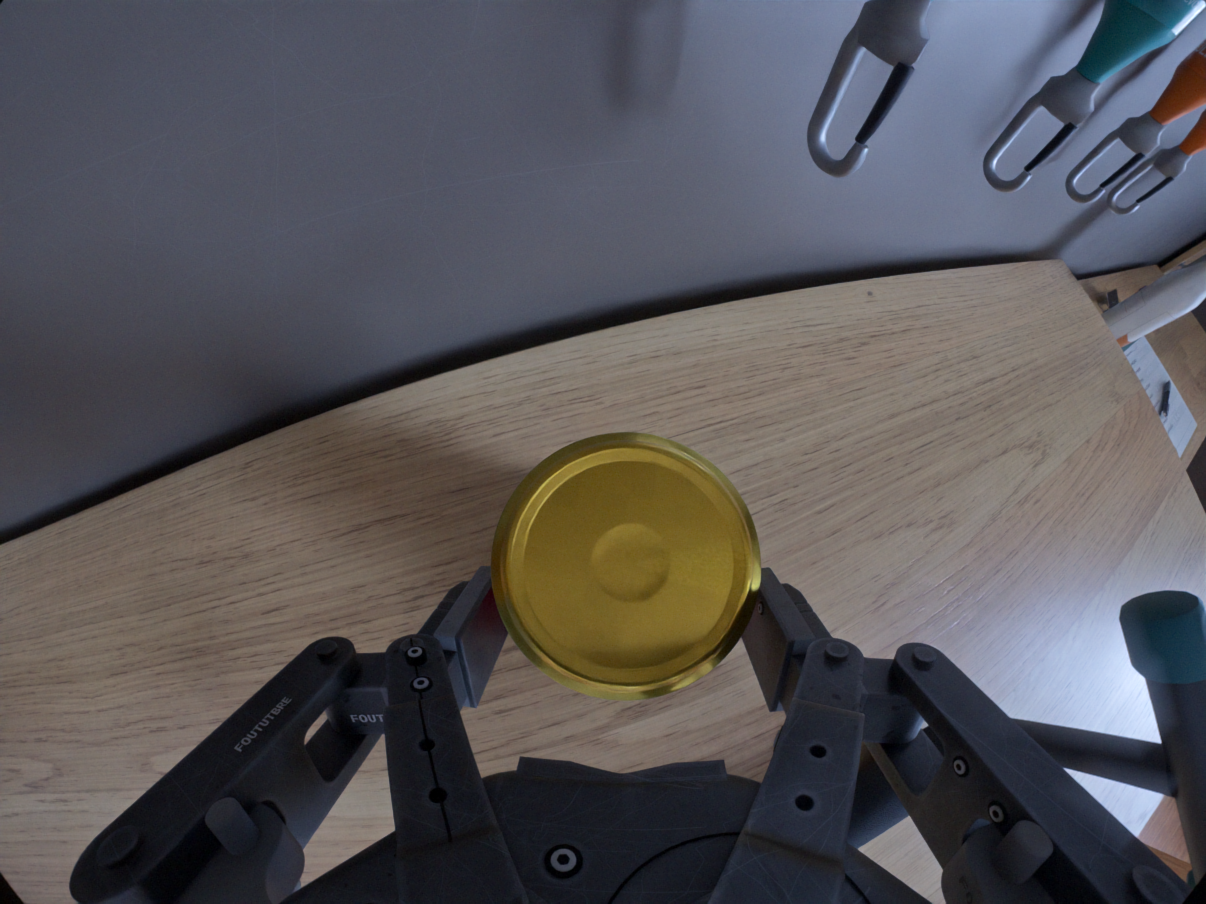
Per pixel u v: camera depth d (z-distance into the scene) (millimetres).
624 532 100
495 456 197
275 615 162
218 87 62
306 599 167
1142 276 496
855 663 64
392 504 186
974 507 198
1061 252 339
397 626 167
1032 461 212
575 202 156
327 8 59
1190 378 394
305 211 111
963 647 169
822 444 207
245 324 141
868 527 192
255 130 77
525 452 198
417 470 193
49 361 92
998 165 173
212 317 127
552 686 163
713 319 230
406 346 205
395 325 187
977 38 93
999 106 128
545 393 209
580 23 85
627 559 97
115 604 149
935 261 287
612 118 122
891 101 71
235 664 150
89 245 72
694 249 207
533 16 80
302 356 177
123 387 127
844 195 188
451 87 94
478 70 91
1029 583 181
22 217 54
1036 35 89
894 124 140
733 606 94
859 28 64
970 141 152
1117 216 274
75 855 90
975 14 84
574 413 206
